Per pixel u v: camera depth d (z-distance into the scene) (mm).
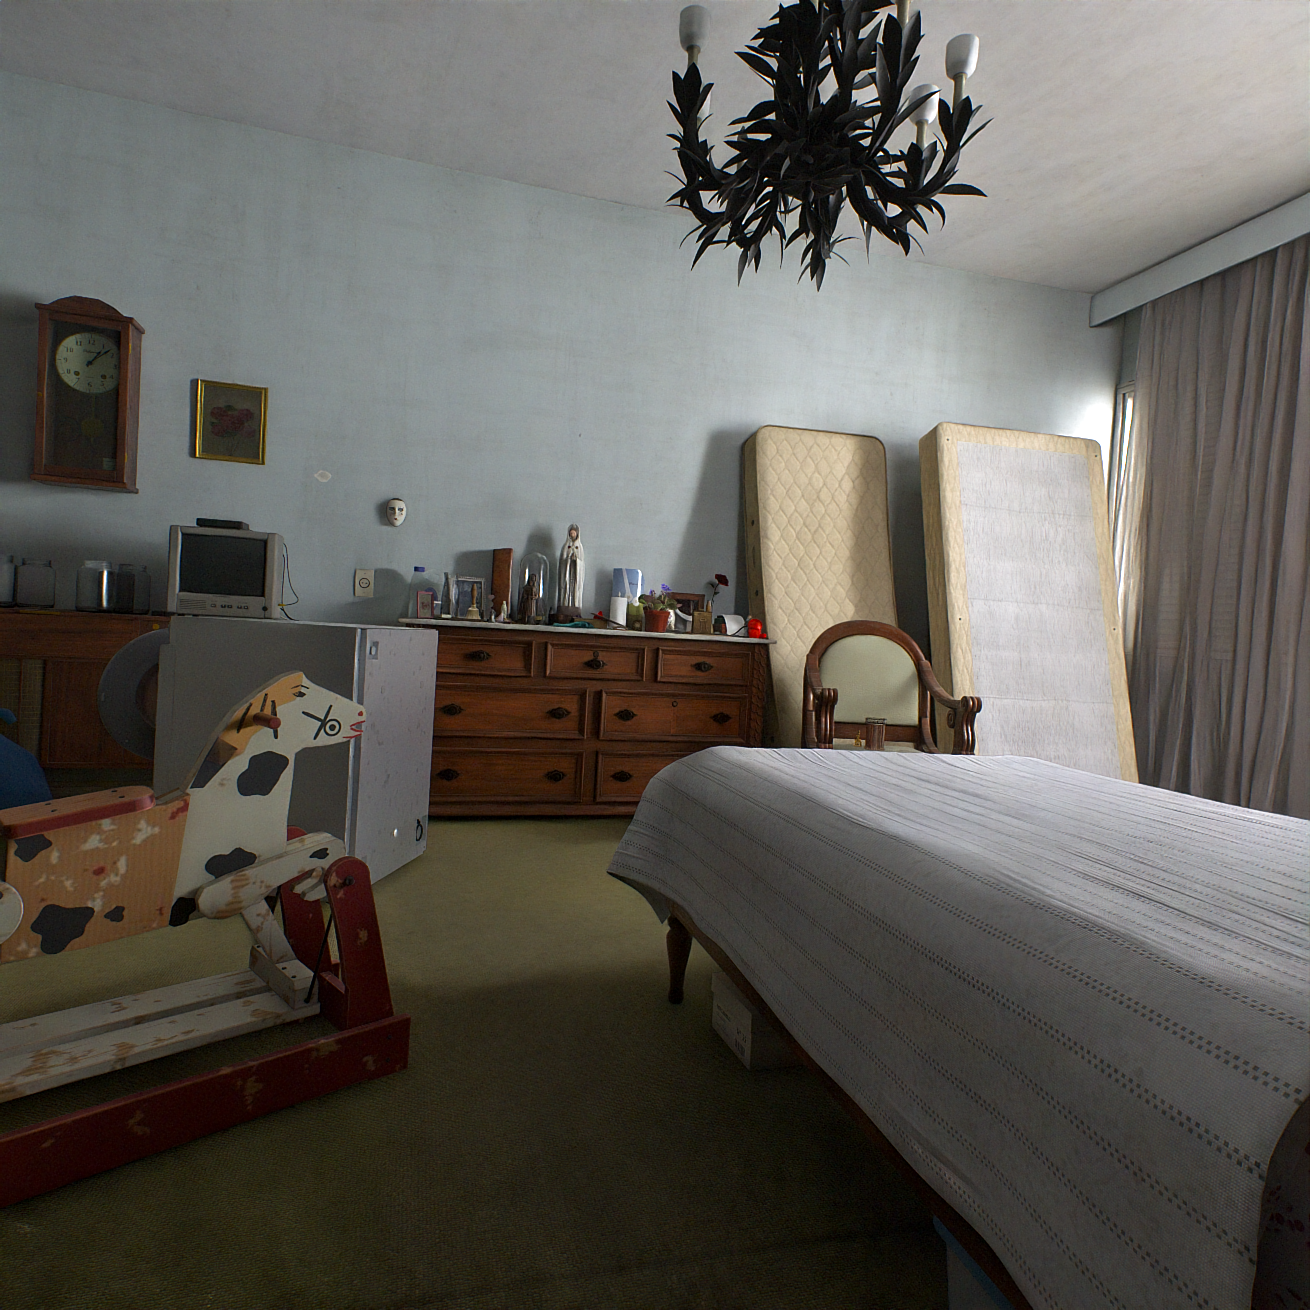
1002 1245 780
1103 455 4786
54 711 3071
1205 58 2873
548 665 3464
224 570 3232
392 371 3756
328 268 3673
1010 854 1093
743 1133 1411
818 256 2493
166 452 3531
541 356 3928
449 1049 1625
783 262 4232
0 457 3380
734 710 3706
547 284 3924
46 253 3400
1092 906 860
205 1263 1080
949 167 2148
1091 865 1065
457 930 2240
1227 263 3945
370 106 3382
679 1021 1794
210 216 3547
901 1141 934
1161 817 1427
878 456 4198
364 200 3702
